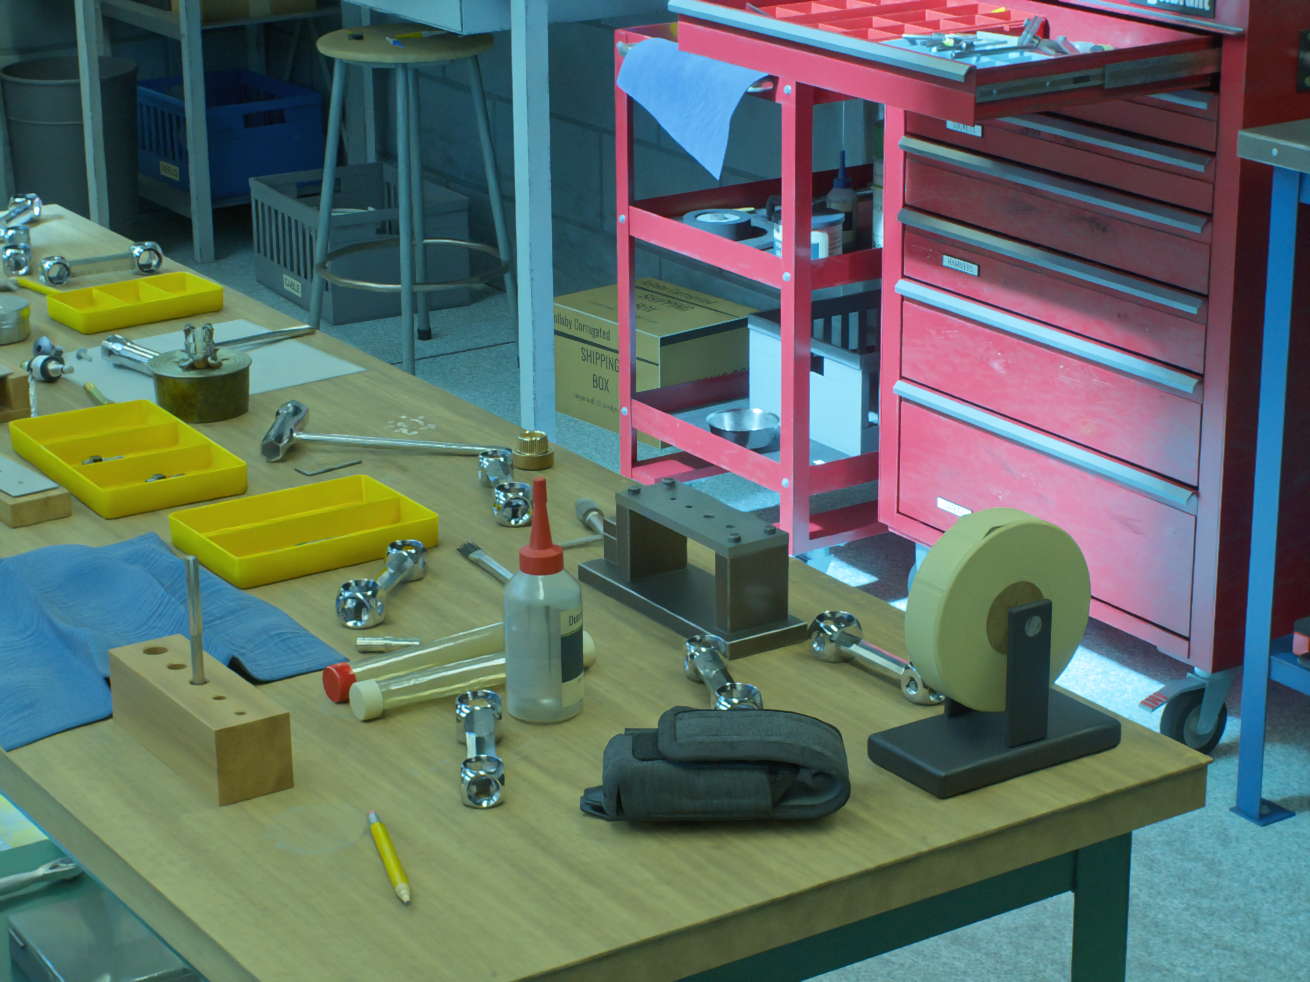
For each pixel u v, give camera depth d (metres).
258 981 1.395
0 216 2.873
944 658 1.575
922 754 1.595
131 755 1.641
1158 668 4.063
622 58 4.305
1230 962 3.252
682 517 1.808
